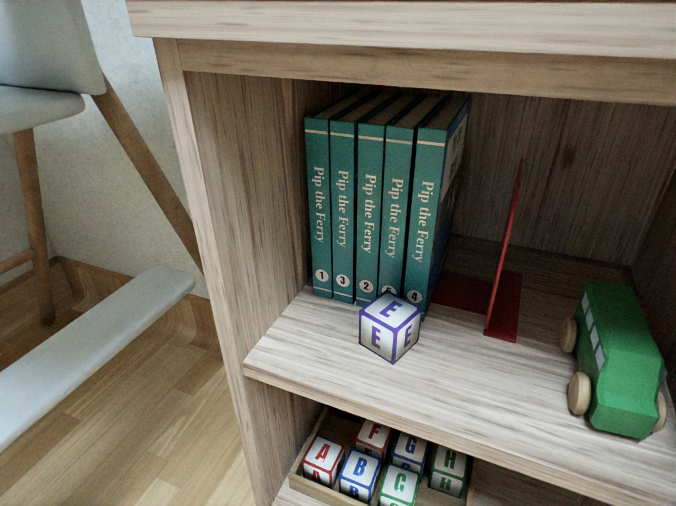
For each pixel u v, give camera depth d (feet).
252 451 1.459
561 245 1.703
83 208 2.906
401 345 1.207
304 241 1.467
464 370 1.195
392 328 1.153
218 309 1.129
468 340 1.297
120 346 1.613
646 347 0.989
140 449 2.338
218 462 2.271
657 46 0.483
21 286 3.130
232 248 1.070
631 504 0.915
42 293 2.938
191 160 0.902
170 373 2.798
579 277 1.573
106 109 1.738
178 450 2.331
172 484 2.172
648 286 1.432
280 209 1.262
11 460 2.288
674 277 1.249
